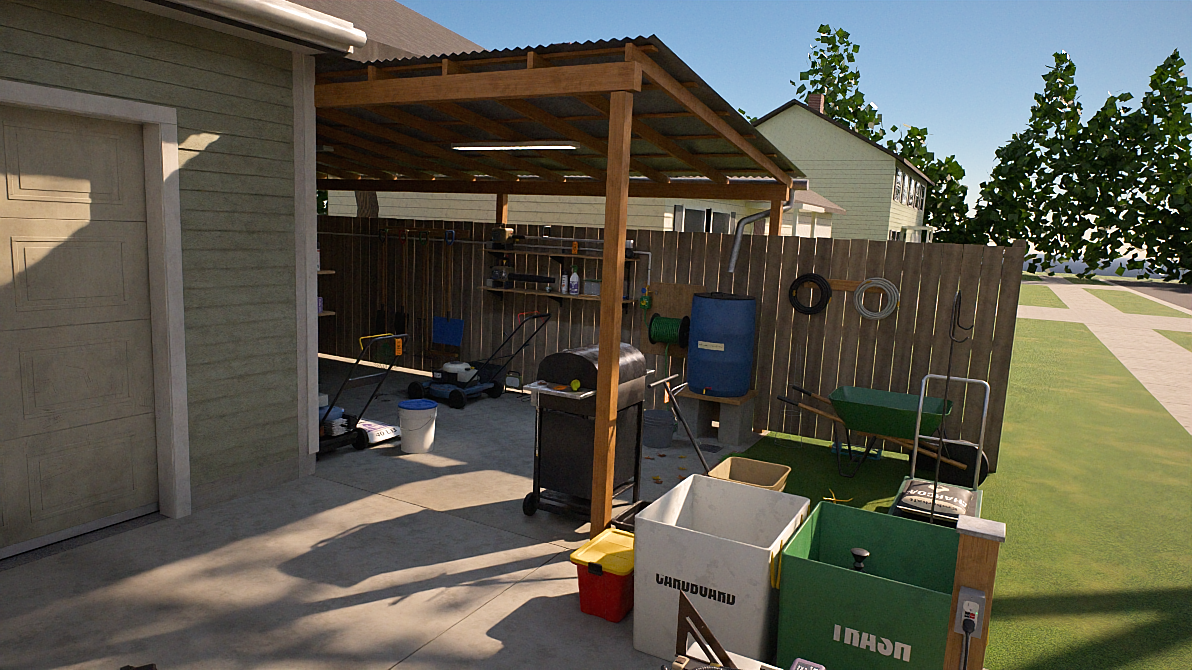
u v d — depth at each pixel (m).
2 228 3.678
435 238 8.643
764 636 3.059
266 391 4.936
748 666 1.919
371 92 4.727
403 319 8.890
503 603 3.645
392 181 8.868
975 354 6.033
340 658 3.131
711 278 7.057
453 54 4.399
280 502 4.790
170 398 4.354
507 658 3.186
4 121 3.633
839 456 5.840
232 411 4.722
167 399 4.363
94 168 4.010
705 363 6.510
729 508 3.716
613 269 4.023
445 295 8.663
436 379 7.651
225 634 3.269
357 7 6.368
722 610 3.057
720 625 3.071
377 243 9.095
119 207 4.147
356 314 9.402
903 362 6.306
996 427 6.016
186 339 4.404
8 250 3.710
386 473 5.425
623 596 3.491
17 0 3.488
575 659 3.201
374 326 9.272
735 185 6.846
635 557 3.229
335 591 3.687
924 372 6.234
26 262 3.781
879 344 6.384
